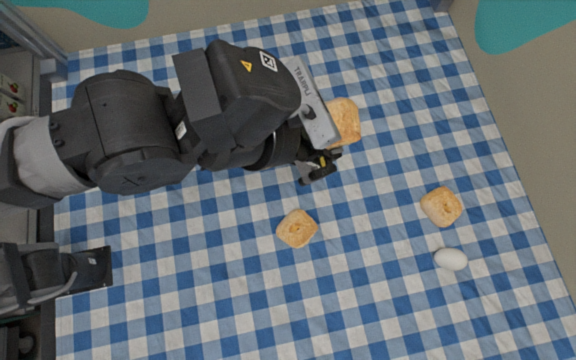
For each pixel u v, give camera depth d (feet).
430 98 2.114
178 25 2.192
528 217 1.898
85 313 1.759
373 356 1.698
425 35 2.249
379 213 1.906
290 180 1.963
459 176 1.968
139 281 1.804
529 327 1.735
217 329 1.736
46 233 1.889
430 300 1.773
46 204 0.631
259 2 2.149
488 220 1.893
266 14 2.270
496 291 1.785
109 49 2.224
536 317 1.748
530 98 1.769
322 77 2.159
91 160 0.564
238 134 0.712
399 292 1.785
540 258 1.833
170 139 0.640
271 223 1.892
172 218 1.901
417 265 1.824
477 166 1.985
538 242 1.858
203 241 1.864
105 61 2.198
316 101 0.868
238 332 1.731
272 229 1.882
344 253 1.844
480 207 1.915
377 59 2.197
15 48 4.390
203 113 0.589
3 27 1.777
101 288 1.795
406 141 2.031
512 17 1.775
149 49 2.223
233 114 0.621
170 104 0.717
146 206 1.921
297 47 2.225
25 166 0.559
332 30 2.263
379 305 1.767
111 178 0.583
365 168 1.983
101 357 1.700
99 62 2.196
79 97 0.590
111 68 2.183
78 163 0.588
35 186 0.572
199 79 0.600
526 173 1.906
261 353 1.703
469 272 1.813
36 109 4.210
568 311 1.756
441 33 2.253
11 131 0.577
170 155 0.613
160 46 2.230
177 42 2.238
